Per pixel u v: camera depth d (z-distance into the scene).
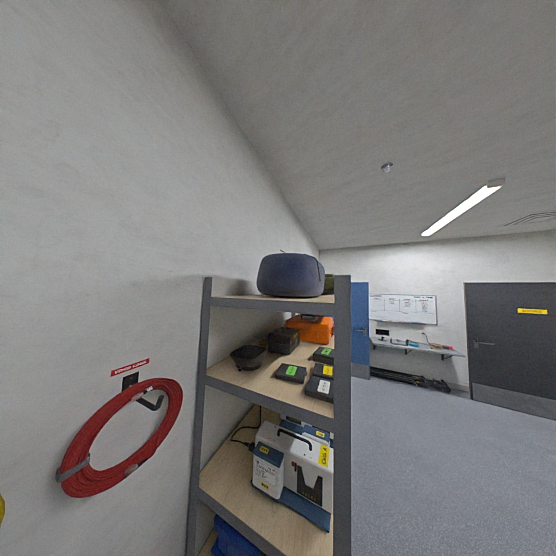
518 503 1.095
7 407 0.276
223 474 0.613
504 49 0.582
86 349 0.359
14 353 0.281
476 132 0.882
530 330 1.963
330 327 1.013
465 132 0.883
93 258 0.369
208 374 0.606
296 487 0.553
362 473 1.254
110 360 0.396
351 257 3.182
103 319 0.385
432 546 0.900
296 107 0.782
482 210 1.695
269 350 0.840
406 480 1.214
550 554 0.882
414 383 2.505
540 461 1.377
